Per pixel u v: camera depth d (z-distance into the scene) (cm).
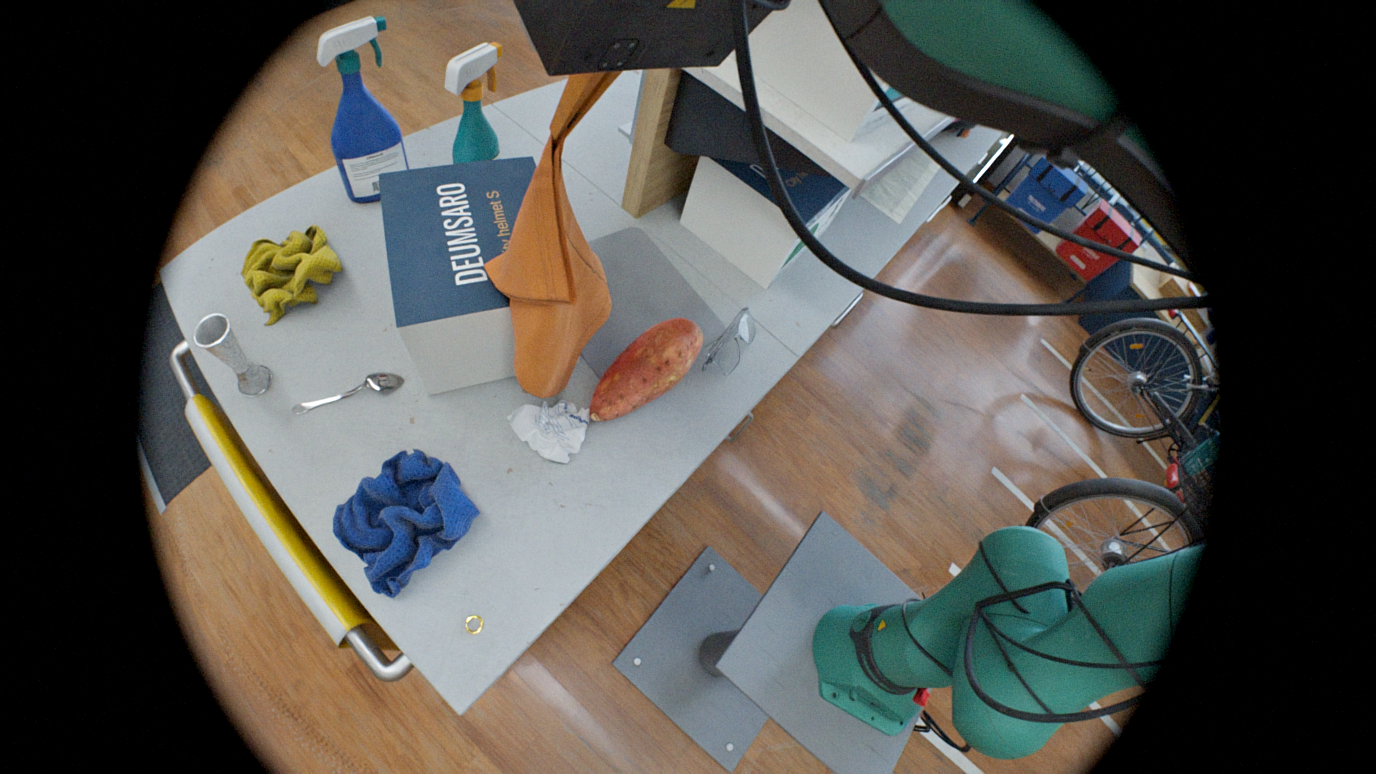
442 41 241.2
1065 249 245.2
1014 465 200.1
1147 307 20.2
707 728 125.3
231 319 56.4
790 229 71.9
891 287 25.1
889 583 83.1
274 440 51.7
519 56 249.1
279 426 52.5
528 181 59.7
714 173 73.5
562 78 247.5
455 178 57.3
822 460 175.6
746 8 23.8
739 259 81.8
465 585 50.6
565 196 40.6
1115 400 245.7
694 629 136.6
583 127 91.4
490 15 265.5
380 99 207.5
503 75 237.0
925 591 161.7
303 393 55.0
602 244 77.6
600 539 56.6
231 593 109.6
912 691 64.3
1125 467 222.3
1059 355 247.7
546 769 112.6
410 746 107.0
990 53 9.2
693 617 138.1
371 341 60.4
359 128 60.2
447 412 58.9
